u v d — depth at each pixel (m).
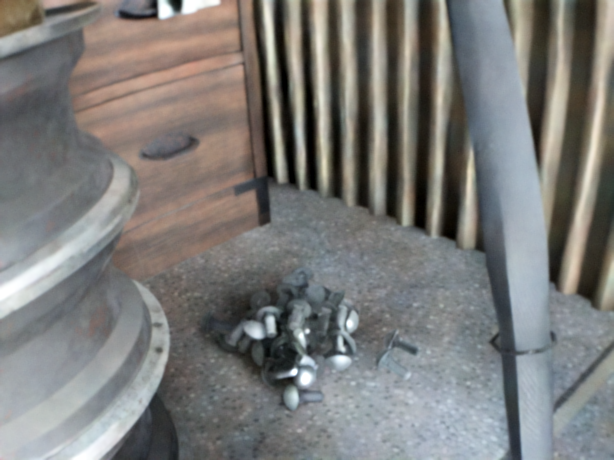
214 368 0.797
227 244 1.037
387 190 1.048
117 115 0.774
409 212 1.032
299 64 0.998
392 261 0.963
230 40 0.819
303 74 1.013
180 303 0.913
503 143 0.302
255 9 0.989
